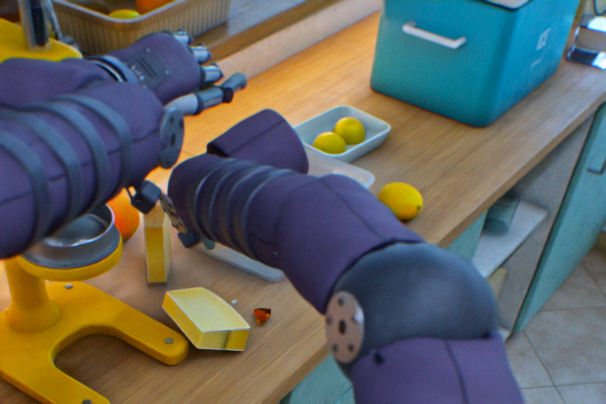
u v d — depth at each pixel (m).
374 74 1.592
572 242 2.319
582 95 1.658
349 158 1.402
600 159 2.052
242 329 1.046
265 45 1.617
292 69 1.662
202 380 1.037
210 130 1.472
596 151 1.964
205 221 0.672
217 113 1.517
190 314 1.052
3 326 1.052
